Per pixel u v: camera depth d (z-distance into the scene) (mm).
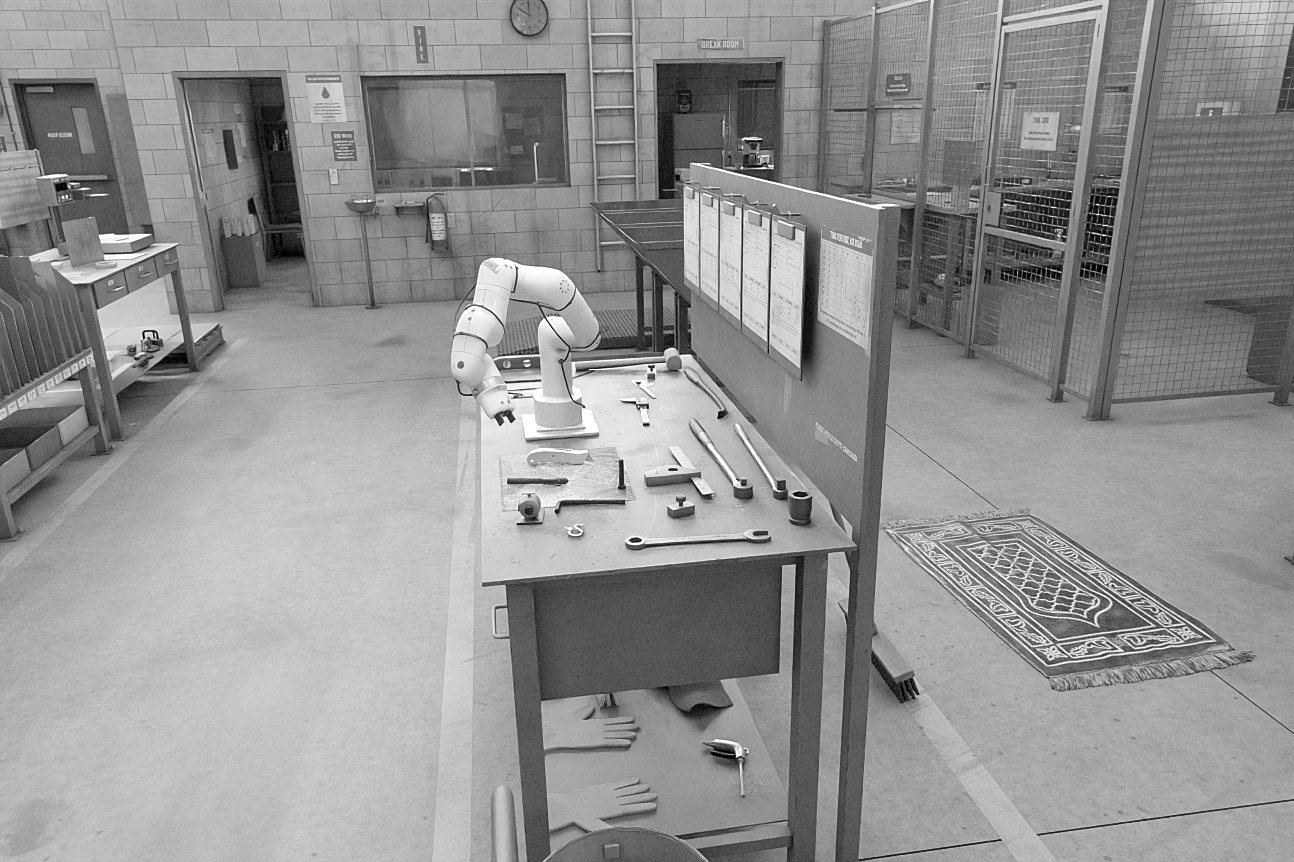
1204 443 4812
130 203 11430
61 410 4921
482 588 3519
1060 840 2270
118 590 3578
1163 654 2995
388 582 3583
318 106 8221
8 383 4136
